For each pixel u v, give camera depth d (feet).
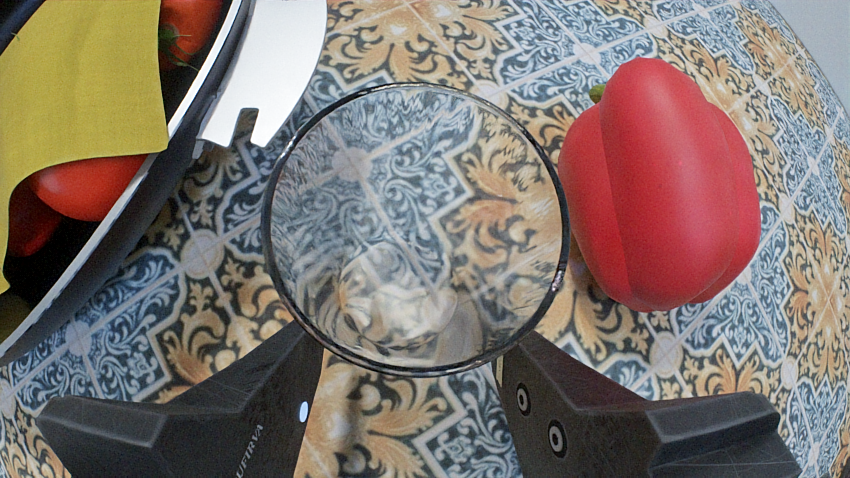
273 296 0.502
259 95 0.384
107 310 0.466
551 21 0.677
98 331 0.457
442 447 0.478
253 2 0.430
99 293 0.470
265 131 0.374
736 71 0.731
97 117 0.285
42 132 0.250
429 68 0.615
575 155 0.465
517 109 0.613
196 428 0.179
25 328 0.270
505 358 0.350
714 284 0.409
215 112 0.377
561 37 0.669
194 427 0.177
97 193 0.314
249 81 0.389
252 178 0.538
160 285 0.486
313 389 0.358
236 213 0.523
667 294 0.396
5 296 0.410
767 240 0.620
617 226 0.420
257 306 0.496
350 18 0.627
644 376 0.529
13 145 0.240
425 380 0.497
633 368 0.530
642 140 0.376
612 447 0.193
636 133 0.381
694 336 0.553
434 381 0.498
